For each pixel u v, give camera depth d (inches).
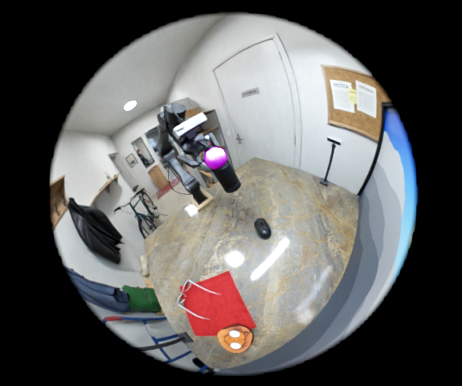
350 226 10.61
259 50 8.91
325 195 17.50
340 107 9.65
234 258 14.75
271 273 11.51
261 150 43.21
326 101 11.82
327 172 17.64
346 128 12.19
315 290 7.02
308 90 13.12
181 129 7.47
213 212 23.20
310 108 16.94
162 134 13.18
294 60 7.39
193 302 9.68
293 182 23.18
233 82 25.34
